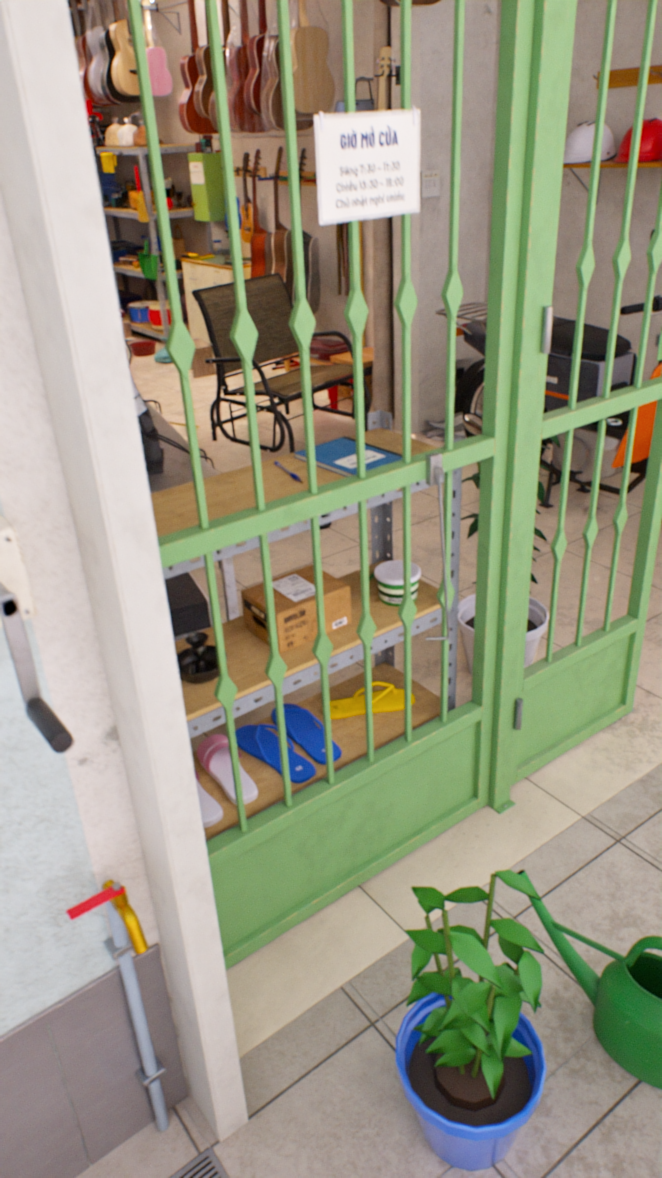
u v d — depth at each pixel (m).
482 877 2.081
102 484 0.962
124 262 7.602
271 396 4.549
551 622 2.179
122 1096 1.534
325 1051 1.716
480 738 2.153
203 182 6.645
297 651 1.864
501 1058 1.380
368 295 5.851
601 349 3.567
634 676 2.518
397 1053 1.505
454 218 1.517
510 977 1.362
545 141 1.535
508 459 1.819
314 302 6.044
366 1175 1.517
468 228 4.755
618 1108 1.597
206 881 1.302
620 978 1.623
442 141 4.443
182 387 1.324
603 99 1.628
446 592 1.802
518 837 2.190
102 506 0.972
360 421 1.556
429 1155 1.540
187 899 1.291
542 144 1.533
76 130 0.817
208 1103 1.552
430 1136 1.498
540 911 1.747
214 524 1.451
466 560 3.571
